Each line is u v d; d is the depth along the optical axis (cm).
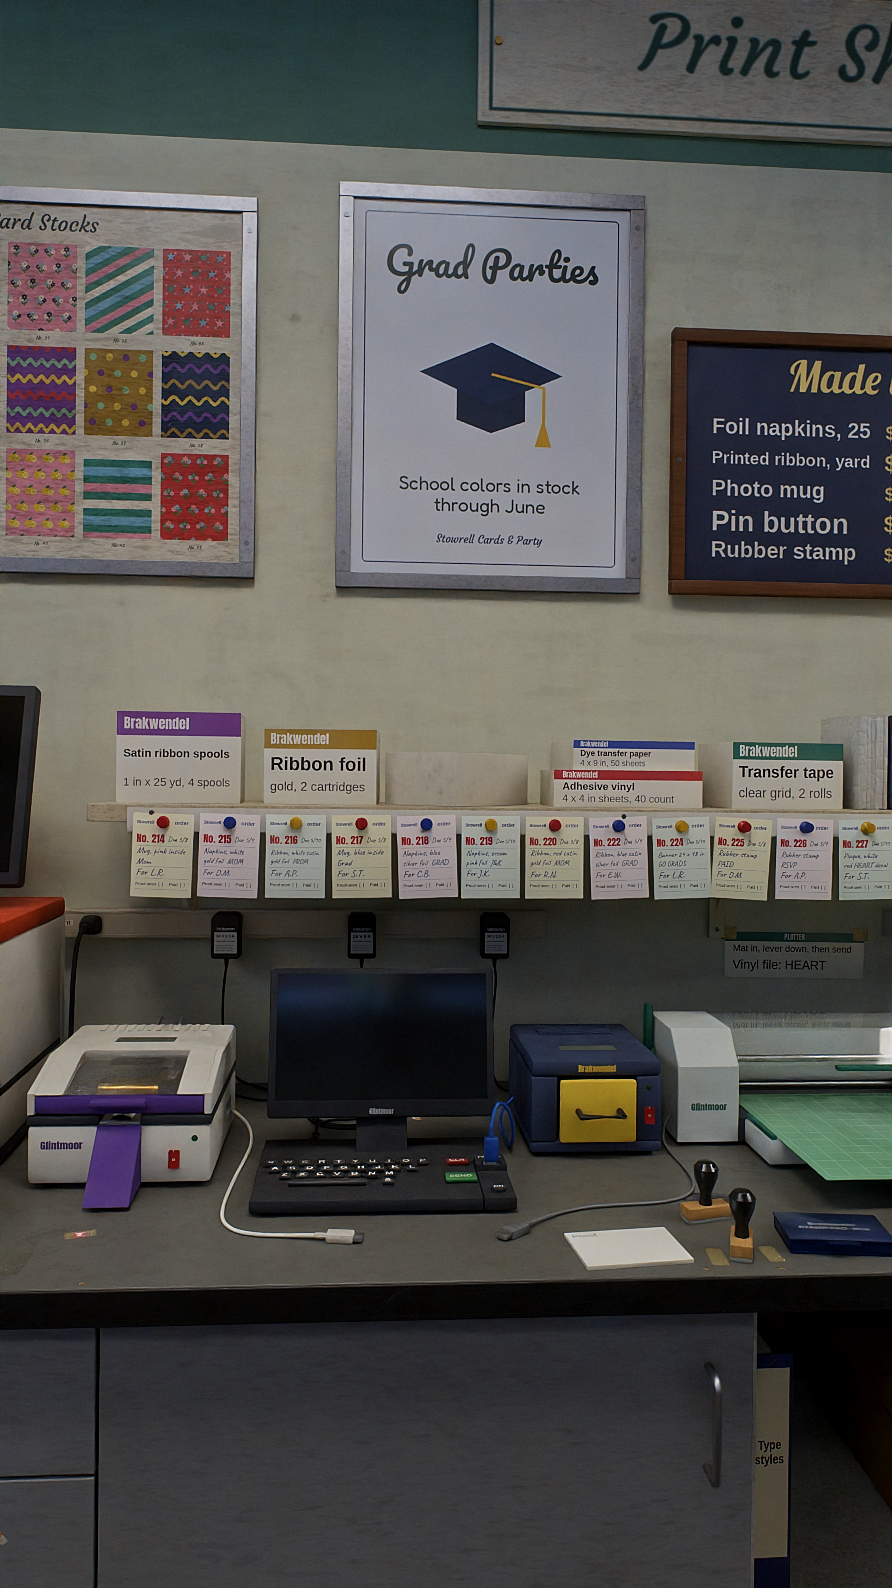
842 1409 151.9
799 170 167.4
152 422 160.1
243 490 160.5
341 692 163.1
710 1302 100.3
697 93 164.9
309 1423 100.8
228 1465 100.3
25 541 158.9
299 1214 113.7
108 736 160.8
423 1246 106.3
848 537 166.7
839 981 168.6
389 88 163.0
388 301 162.3
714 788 152.5
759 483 165.6
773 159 167.1
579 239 164.2
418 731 163.9
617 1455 102.8
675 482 163.9
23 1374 99.0
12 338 158.6
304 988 131.0
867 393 166.7
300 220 162.2
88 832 160.6
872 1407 142.6
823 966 168.0
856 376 166.6
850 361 166.5
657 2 164.4
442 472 163.0
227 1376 100.3
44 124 159.6
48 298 159.0
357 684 163.2
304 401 162.4
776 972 167.5
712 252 166.5
